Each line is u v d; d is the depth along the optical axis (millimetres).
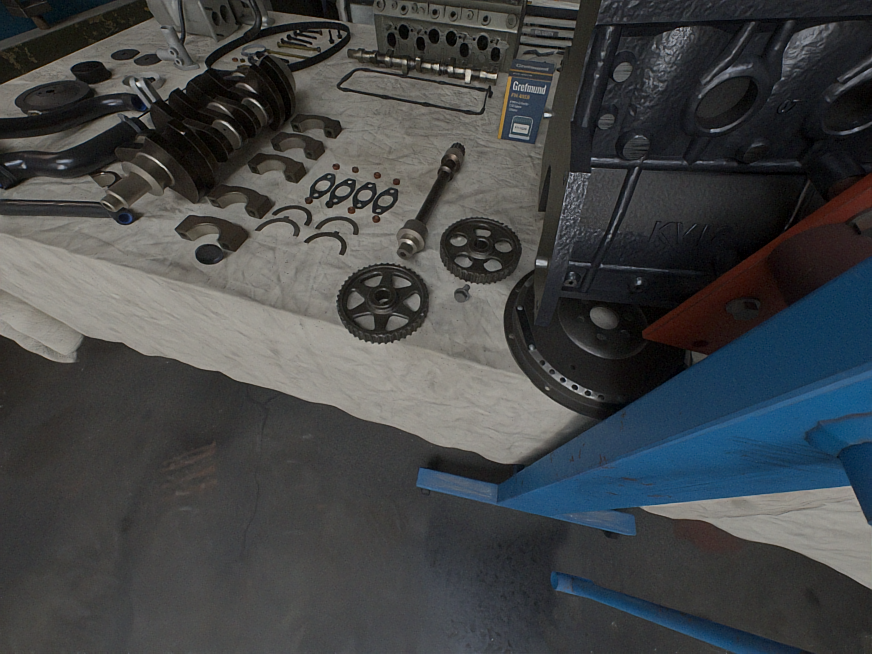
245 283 504
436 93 853
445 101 831
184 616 876
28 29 1078
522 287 482
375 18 913
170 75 875
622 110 279
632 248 350
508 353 449
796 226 242
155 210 589
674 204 320
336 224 580
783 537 623
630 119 281
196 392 1206
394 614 887
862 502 172
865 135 259
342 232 569
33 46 1035
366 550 962
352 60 951
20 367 1243
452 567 945
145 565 932
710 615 900
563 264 304
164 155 517
